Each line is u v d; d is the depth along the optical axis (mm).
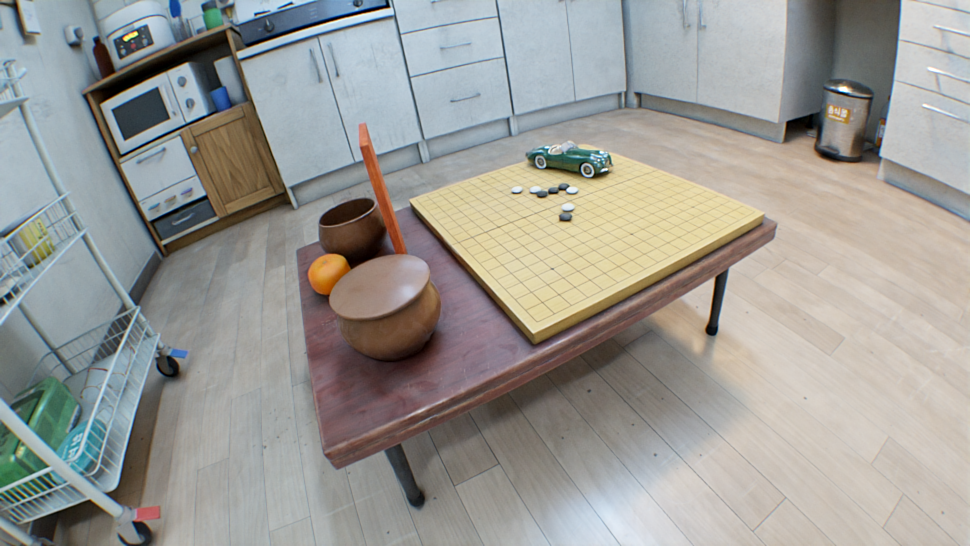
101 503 405
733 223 497
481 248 548
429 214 670
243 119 1439
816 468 430
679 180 630
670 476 488
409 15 1411
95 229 1049
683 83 1698
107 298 1029
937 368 466
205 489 570
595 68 1885
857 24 1133
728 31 1343
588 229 543
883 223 844
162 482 584
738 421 528
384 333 375
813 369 560
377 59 1452
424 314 393
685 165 1326
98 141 1161
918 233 775
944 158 760
